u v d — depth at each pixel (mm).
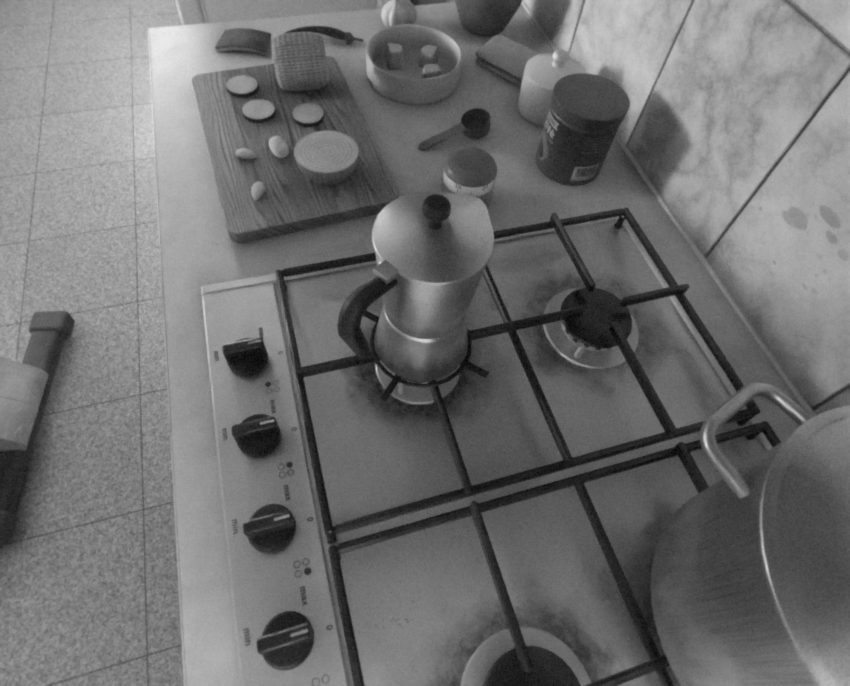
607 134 647
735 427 535
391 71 803
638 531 474
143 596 1214
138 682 1130
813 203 505
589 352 566
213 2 1325
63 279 1647
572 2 803
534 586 445
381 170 672
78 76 2160
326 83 729
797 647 256
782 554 277
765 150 542
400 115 760
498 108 783
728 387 555
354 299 359
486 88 807
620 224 660
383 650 413
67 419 1417
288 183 649
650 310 604
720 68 574
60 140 1963
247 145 679
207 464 483
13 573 1220
